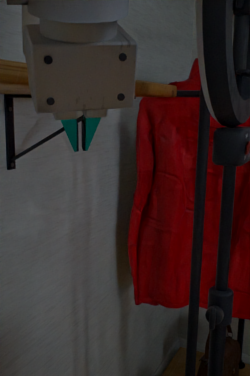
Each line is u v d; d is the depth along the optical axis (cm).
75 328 120.1
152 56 149.0
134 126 141.6
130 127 138.9
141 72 142.1
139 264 128.6
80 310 121.6
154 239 125.3
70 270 114.3
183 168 118.5
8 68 40.6
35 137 94.6
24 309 97.7
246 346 202.5
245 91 65.0
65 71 32.3
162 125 118.0
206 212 121.4
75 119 37.3
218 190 118.7
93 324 129.9
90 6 29.4
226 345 175.5
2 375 93.0
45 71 31.9
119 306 146.2
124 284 148.1
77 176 112.4
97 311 131.4
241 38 57.5
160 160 119.2
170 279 124.9
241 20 56.6
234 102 54.9
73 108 34.2
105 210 129.1
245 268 115.1
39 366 105.7
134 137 142.5
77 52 31.7
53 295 108.0
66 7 29.3
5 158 86.5
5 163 86.7
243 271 115.5
